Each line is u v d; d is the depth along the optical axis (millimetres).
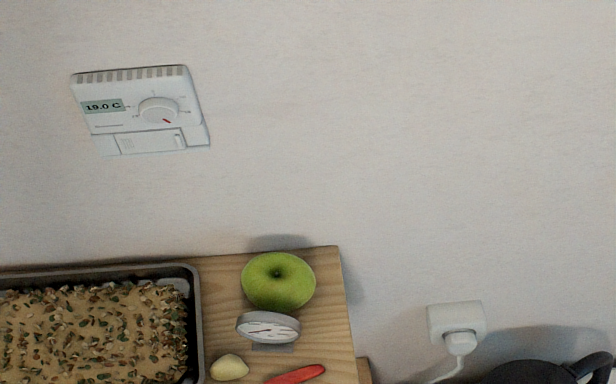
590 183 1204
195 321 1139
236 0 896
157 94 948
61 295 1165
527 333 1516
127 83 932
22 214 1111
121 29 904
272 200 1148
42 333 1128
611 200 1241
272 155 1081
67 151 1032
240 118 1026
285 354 1130
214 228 1179
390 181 1147
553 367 1374
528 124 1096
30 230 1138
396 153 1107
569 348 1582
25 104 966
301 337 1147
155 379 1093
